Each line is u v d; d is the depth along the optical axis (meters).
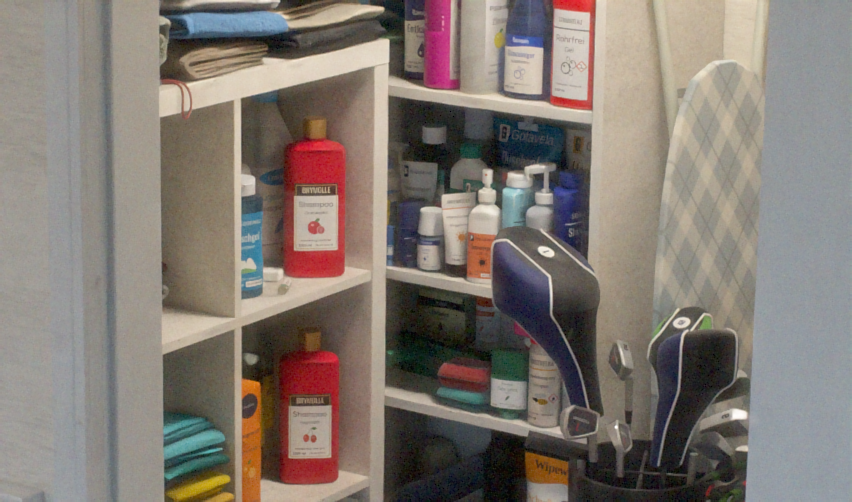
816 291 2.250
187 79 3.641
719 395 3.912
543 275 3.848
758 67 4.175
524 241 3.909
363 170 4.064
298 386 4.093
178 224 3.833
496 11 4.099
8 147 2.875
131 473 2.941
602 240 4.033
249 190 3.870
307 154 3.989
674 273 4.077
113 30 2.797
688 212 4.080
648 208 4.148
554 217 4.077
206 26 3.626
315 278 4.042
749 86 4.136
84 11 2.770
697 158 4.078
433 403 4.288
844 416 2.253
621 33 3.984
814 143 2.224
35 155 2.854
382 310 4.133
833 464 2.270
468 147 4.301
